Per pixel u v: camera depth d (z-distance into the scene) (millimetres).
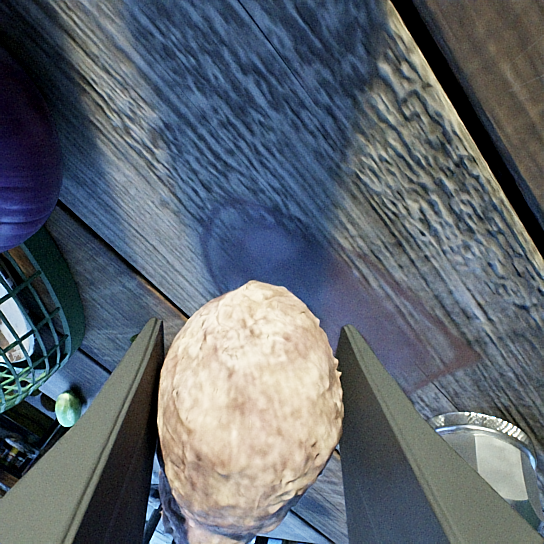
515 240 102
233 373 61
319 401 65
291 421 61
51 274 180
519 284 110
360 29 83
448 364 142
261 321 66
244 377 60
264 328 65
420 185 101
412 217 108
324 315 146
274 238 129
